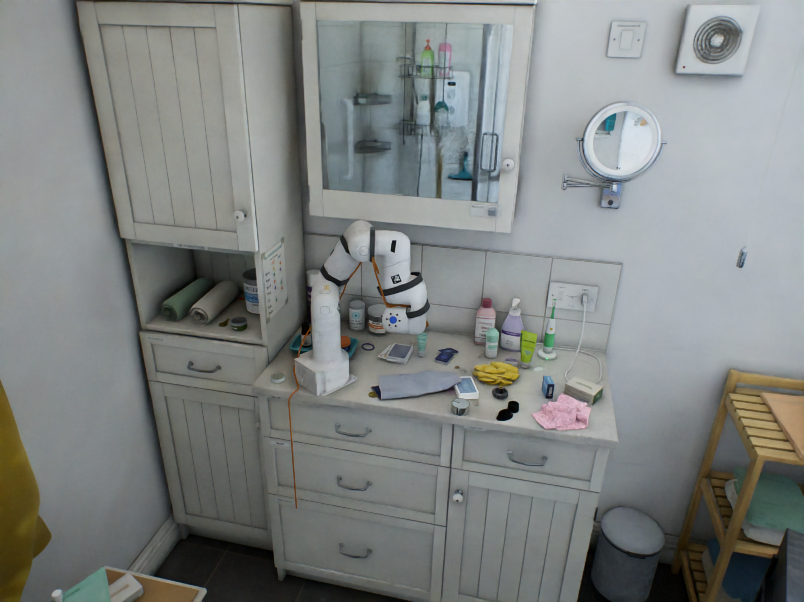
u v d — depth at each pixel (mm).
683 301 1815
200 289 1998
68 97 1516
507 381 1741
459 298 1968
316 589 2088
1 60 1318
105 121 1595
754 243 1700
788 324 1773
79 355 1659
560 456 1620
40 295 1500
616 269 1811
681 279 1788
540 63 1631
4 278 1390
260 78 1563
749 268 1732
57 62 1469
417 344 1952
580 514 1677
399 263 1580
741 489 1642
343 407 1708
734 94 1559
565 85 1640
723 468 2020
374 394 1682
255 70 1531
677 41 1538
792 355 1809
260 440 1948
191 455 2058
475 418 1595
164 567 2158
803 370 1820
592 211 1764
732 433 1959
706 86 1566
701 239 1728
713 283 1772
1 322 1396
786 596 1233
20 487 1313
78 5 1479
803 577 1276
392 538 1889
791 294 1736
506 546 1797
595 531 2236
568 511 1691
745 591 1808
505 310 1949
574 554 1742
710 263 1750
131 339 1875
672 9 1512
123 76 1538
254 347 1802
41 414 1548
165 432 2030
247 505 2099
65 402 1627
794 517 1674
